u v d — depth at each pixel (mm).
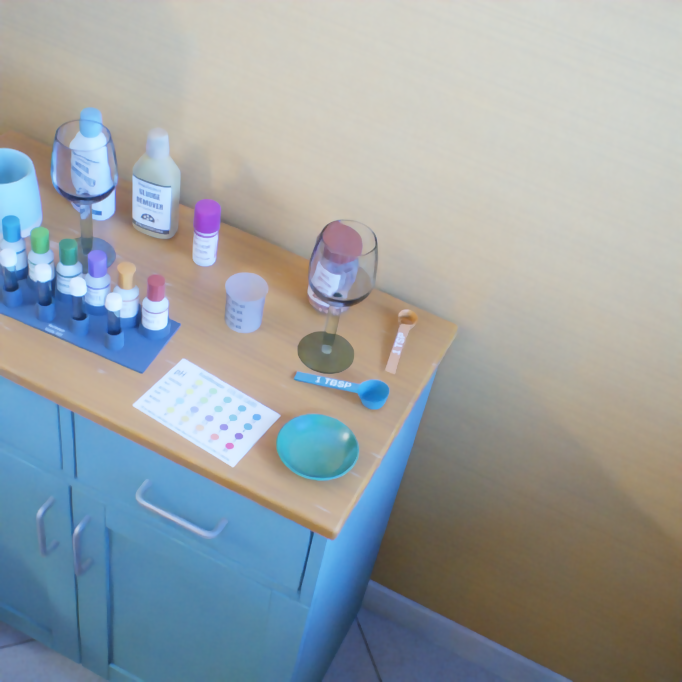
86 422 1289
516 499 1650
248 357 1342
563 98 1190
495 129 1254
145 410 1256
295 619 1362
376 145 1346
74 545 1432
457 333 1486
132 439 1244
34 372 1273
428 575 1881
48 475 1416
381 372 1359
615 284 1316
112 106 1509
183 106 1449
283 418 1280
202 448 1230
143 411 1255
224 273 1445
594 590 1703
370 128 1333
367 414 1305
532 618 1824
